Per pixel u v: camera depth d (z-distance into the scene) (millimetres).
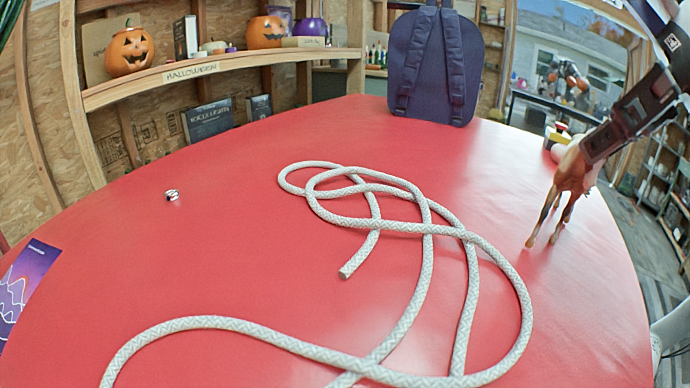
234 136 515
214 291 188
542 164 435
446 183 348
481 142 516
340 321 172
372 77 1250
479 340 150
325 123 583
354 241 247
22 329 79
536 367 119
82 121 329
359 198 312
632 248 1050
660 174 1193
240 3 979
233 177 356
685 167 731
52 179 520
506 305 173
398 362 143
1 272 111
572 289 172
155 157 949
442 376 131
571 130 3784
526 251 225
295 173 366
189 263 212
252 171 372
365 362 128
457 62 514
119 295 165
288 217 278
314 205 280
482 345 146
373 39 1886
